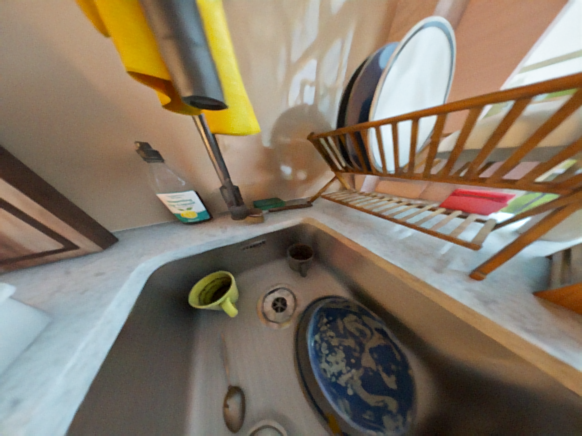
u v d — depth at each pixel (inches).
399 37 11.80
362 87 8.25
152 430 5.13
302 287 13.18
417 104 9.54
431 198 18.37
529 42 9.47
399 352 7.31
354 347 8.55
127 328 5.83
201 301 10.23
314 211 14.90
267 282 13.74
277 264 15.90
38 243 7.03
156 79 4.24
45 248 7.24
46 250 7.29
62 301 5.67
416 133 6.42
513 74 10.50
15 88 6.09
